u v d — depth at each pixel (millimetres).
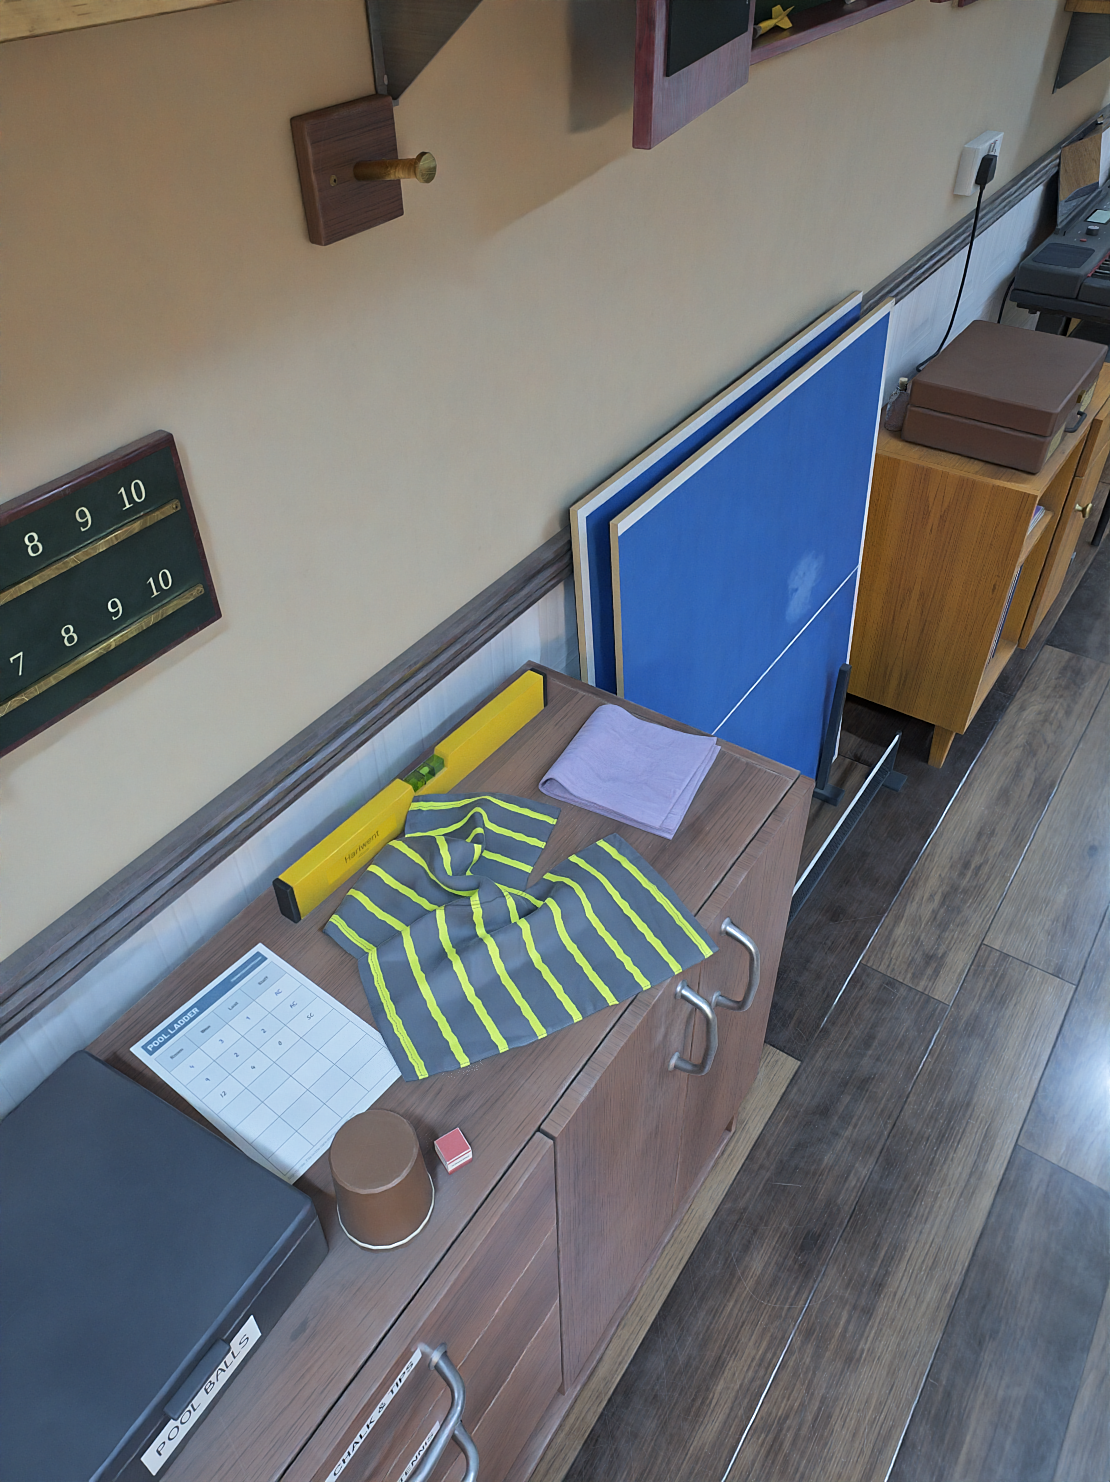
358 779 1215
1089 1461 1464
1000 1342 1573
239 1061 955
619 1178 1136
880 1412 1508
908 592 2228
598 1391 1530
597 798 1180
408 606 1173
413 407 1059
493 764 1240
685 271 1410
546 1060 953
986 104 2175
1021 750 2516
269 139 813
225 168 791
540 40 1020
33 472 752
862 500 2032
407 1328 792
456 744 1192
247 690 1011
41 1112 833
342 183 861
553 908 1046
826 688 2231
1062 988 2024
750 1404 1516
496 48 976
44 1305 728
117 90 705
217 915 1096
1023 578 2461
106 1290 735
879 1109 1845
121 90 707
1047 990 2021
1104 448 2393
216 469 884
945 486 2054
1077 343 2155
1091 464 2302
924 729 2576
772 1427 1496
